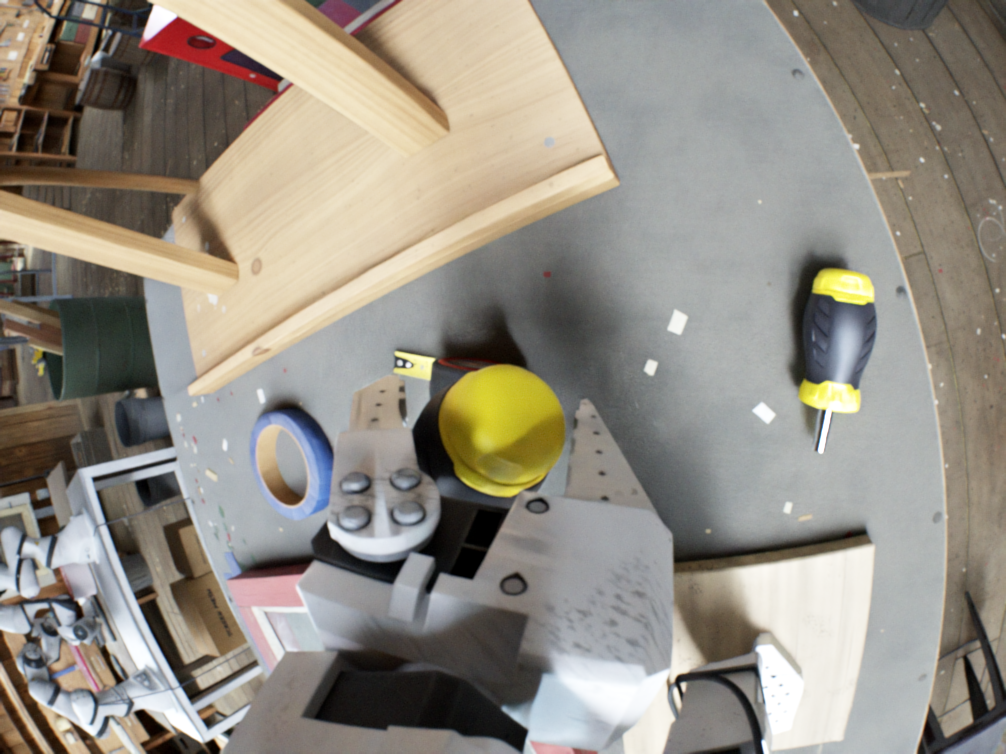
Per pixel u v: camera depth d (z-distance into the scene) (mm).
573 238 302
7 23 1954
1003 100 567
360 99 257
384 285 343
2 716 1277
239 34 181
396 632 71
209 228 445
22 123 2478
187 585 1867
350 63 227
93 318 1725
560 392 316
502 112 293
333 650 75
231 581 471
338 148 355
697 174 263
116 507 2862
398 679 63
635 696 61
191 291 469
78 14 2612
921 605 213
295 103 375
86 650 1934
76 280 2940
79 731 1874
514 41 283
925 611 211
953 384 789
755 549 269
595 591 73
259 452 429
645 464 297
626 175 282
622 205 286
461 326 343
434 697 57
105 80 2045
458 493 133
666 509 293
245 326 425
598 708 63
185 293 476
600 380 304
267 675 540
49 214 241
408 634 70
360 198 349
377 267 328
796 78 224
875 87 779
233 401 474
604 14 270
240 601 470
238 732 61
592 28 276
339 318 389
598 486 108
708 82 250
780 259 248
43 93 2811
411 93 270
